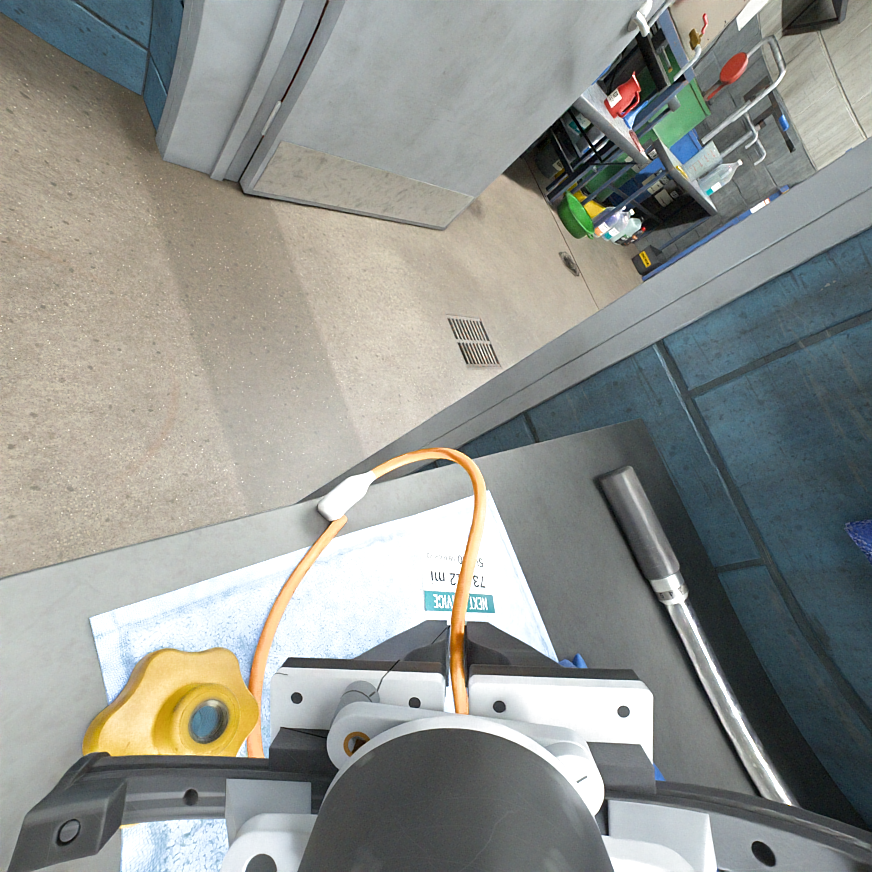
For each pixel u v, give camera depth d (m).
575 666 0.292
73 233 1.127
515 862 0.063
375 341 1.693
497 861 0.063
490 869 0.061
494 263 2.590
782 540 0.525
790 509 0.517
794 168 4.177
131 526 0.973
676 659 0.427
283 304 1.473
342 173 1.646
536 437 0.713
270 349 1.375
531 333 2.564
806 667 0.529
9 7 1.259
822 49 4.107
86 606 0.167
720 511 0.562
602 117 2.591
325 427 1.397
